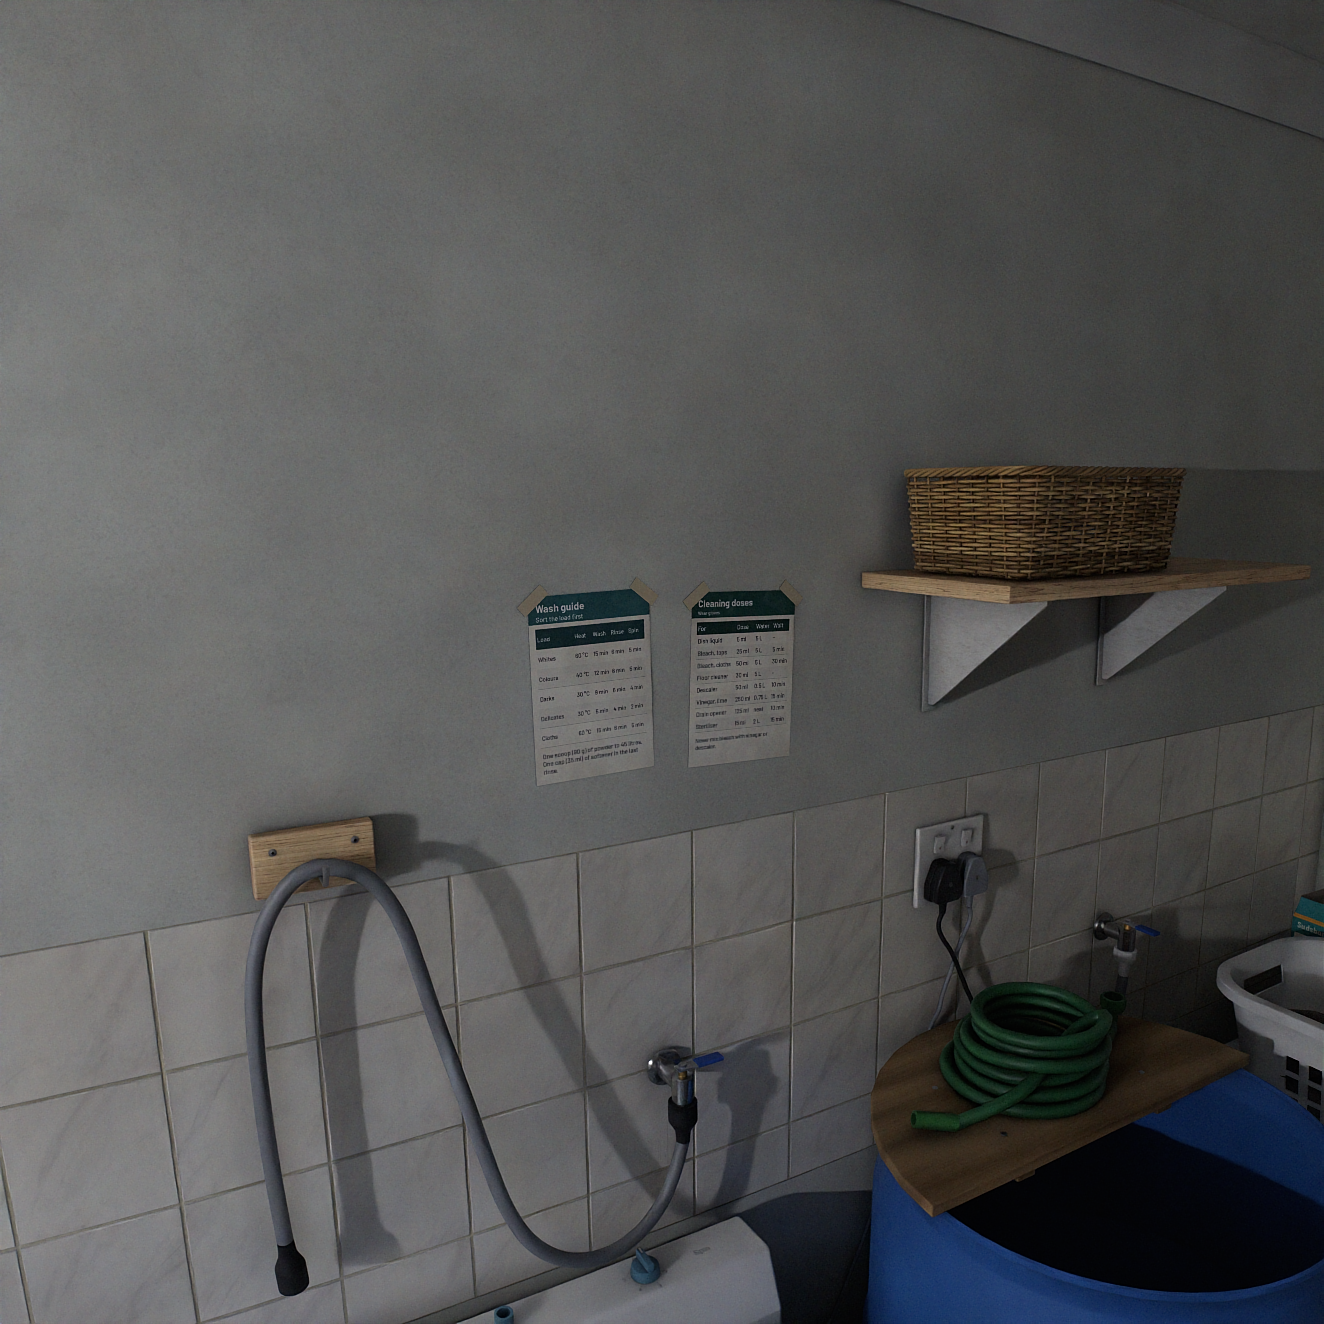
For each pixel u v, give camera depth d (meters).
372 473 1.019
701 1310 1.204
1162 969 1.782
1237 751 1.800
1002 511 1.164
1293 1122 1.281
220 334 0.935
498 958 1.159
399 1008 1.110
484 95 1.018
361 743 1.051
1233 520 1.703
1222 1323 0.989
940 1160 1.182
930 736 1.430
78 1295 0.984
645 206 1.119
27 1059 0.936
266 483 0.973
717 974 1.310
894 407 1.321
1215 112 1.552
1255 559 1.749
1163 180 1.512
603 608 1.161
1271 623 1.799
